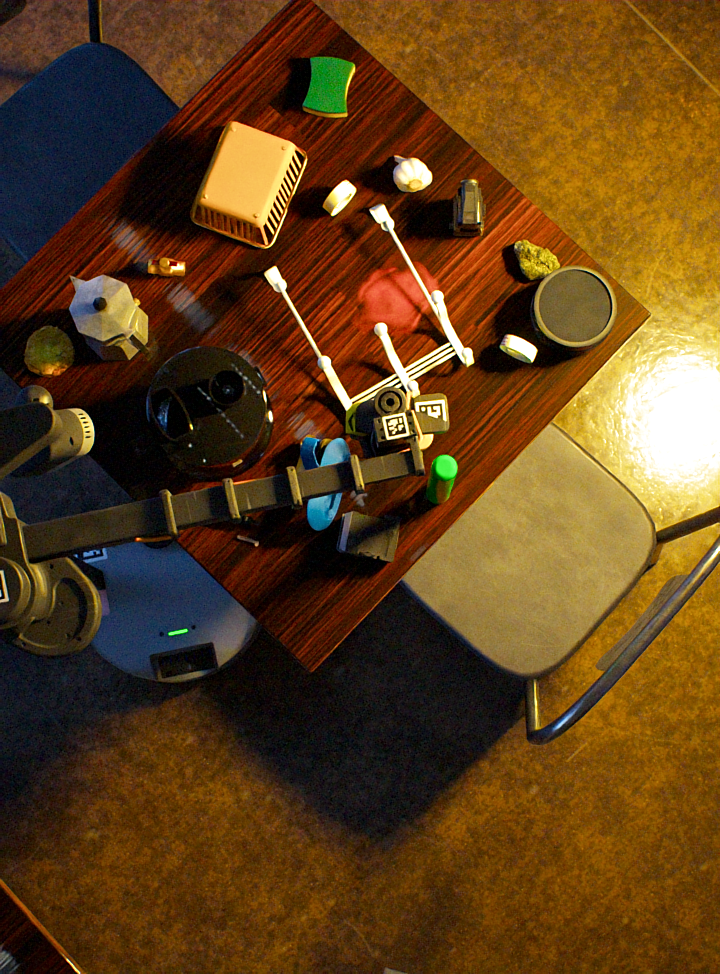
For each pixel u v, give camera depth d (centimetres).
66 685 359.9
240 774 357.8
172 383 273.2
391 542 284.1
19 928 279.8
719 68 374.7
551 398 289.5
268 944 353.9
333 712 359.2
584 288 285.2
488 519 318.6
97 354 290.5
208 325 291.0
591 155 372.5
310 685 359.9
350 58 296.2
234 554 286.7
